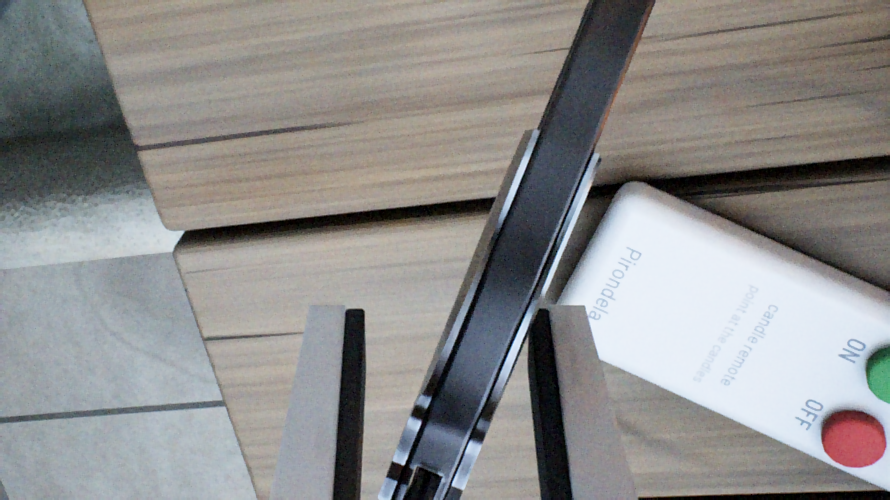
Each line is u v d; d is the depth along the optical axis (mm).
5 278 1188
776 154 313
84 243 709
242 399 375
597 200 330
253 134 339
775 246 317
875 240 317
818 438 329
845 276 317
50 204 711
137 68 338
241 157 343
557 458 144
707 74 308
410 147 332
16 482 1287
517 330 144
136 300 1169
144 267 1153
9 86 775
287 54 328
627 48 136
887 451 327
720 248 314
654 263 319
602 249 320
